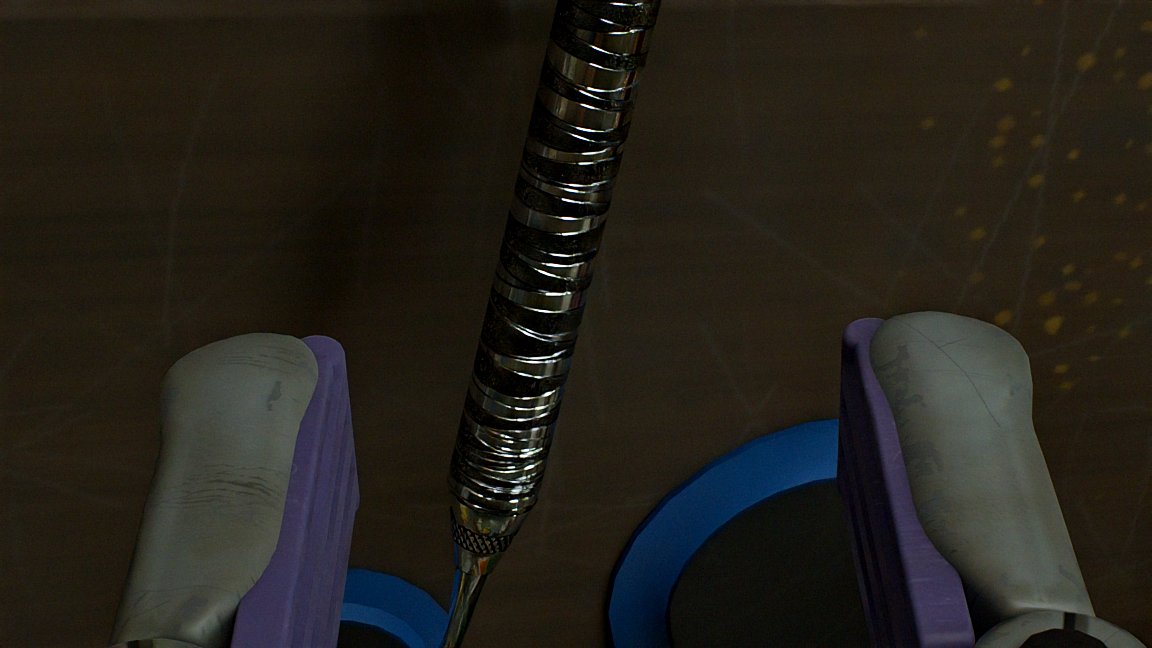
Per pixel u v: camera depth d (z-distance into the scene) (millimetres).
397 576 282
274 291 249
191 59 229
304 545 166
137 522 265
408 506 275
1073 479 306
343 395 183
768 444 284
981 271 277
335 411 180
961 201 269
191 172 237
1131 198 277
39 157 231
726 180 257
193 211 240
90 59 225
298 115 236
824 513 291
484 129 244
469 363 264
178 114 232
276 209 243
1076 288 284
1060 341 289
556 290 235
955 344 179
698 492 286
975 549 161
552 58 226
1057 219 275
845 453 185
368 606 282
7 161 230
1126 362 295
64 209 235
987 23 254
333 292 252
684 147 253
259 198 241
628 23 222
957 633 156
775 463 286
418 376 263
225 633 160
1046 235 277
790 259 267
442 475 274
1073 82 263
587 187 230
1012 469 169
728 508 287
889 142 260
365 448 267
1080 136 268
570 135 227
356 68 235
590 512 284
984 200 270
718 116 251
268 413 175
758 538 290
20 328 243
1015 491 167
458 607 258
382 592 281
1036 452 172
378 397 263
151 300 246
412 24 233
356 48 233
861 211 266
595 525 286
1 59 223
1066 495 308
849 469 182
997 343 180
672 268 263
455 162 245
